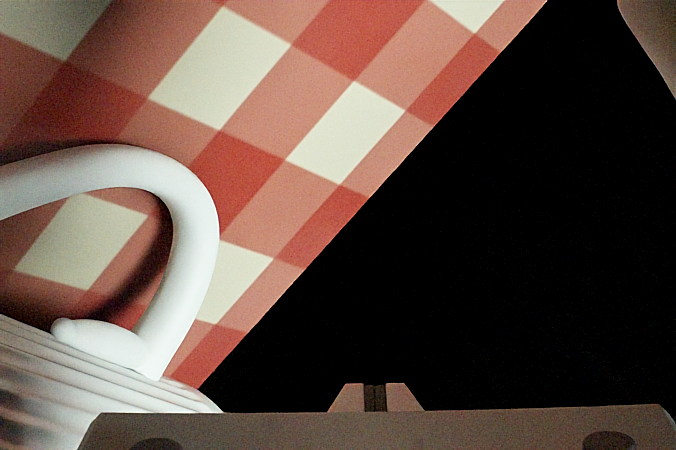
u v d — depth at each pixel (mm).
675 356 1704
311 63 302
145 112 283
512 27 336
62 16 249
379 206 1957
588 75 1908
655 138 1810
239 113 301
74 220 295
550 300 1850
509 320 1884
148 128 287
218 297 350
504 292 1905
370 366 2020
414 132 345
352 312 2071
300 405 2087
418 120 342
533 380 1832
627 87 1860
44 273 302
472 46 332
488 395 1873
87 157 264
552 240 1874
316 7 289
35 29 248
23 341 250
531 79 1937
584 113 1896
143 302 333
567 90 1925
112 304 326
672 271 1740
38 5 244
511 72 1897
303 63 301
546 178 1909
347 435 132
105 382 268
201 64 282
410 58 321
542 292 1862
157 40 269
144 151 280
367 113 328
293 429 134
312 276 1979
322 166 334
